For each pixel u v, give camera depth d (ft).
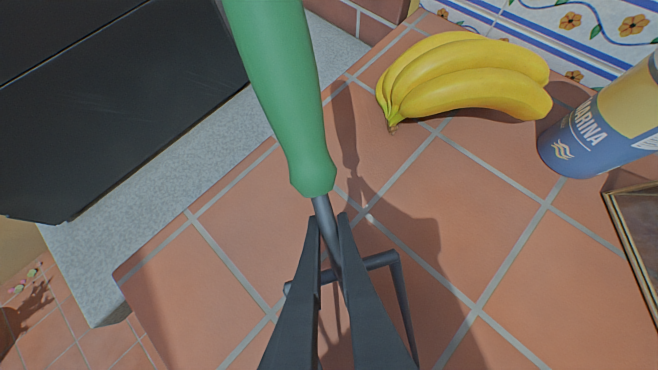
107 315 1.095
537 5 0.940
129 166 1.301
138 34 0.972
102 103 1.030
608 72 0.933
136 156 1.294
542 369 0.666
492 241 0.801
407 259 0.795
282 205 0.892
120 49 0.960
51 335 3.391
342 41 1.668
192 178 1.328
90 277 1.155
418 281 0.768
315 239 0.329
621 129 0.654
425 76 0.779
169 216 1.250
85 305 1.108
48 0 0.754
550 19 0.942
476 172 0.897
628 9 0.792
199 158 1.374
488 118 0.983
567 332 0.694
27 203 1.060
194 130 1.452
